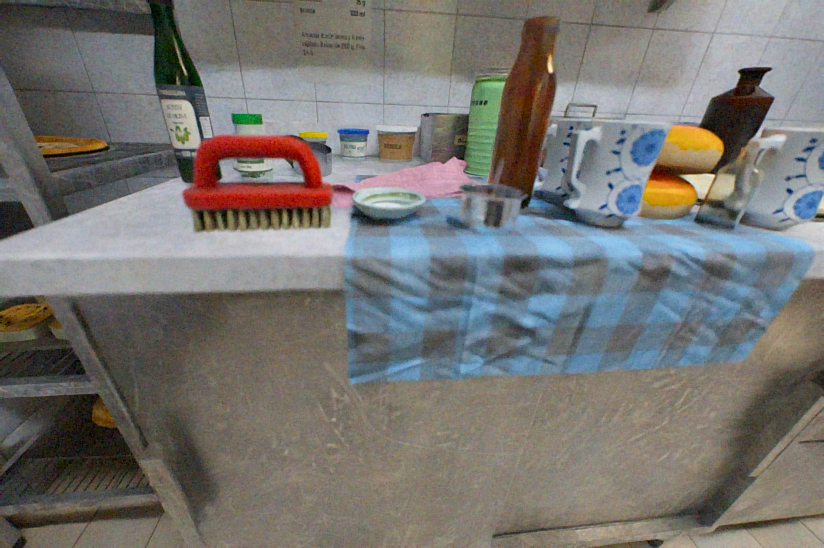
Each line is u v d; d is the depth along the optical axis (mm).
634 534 693
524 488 608
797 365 518
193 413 399
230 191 301
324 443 451
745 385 529
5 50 721
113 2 679
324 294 333
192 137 463
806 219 354
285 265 275
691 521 726
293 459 461
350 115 853
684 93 915
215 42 753
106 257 256
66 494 706
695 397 530
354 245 283
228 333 349
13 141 379
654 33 838
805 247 324
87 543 788
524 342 333
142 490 719
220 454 440
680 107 932
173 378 370
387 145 753
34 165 401
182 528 454
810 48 894
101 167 506
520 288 301
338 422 434
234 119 483
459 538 626
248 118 482
